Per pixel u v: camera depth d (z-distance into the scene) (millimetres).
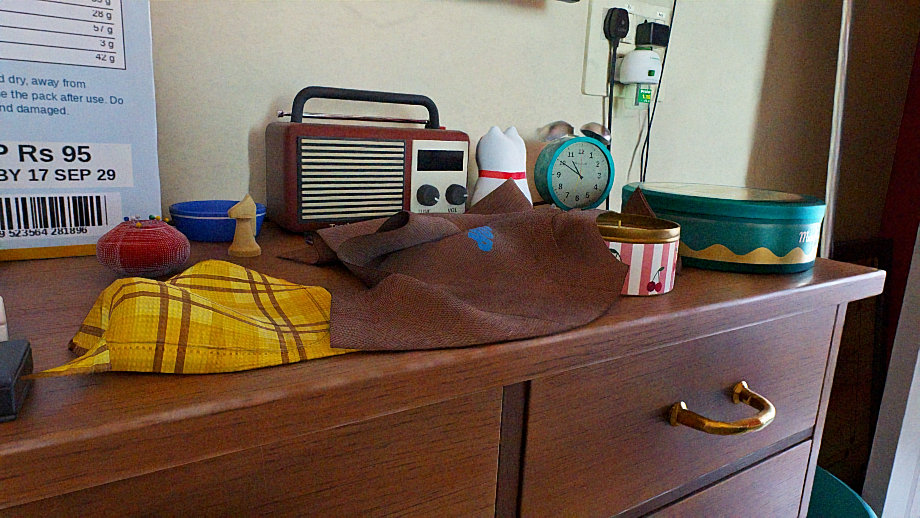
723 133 1152
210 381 266
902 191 1571
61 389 251
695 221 543
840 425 1525
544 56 877
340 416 279
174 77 619
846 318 1498
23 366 241
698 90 1085
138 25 468
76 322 331
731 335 500
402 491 340
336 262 502
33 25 431
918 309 910
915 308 913
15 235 450
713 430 454
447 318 342
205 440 246
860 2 1330
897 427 946
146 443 233
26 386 247
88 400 243
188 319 281
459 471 361
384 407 292
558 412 400
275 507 298
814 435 631
